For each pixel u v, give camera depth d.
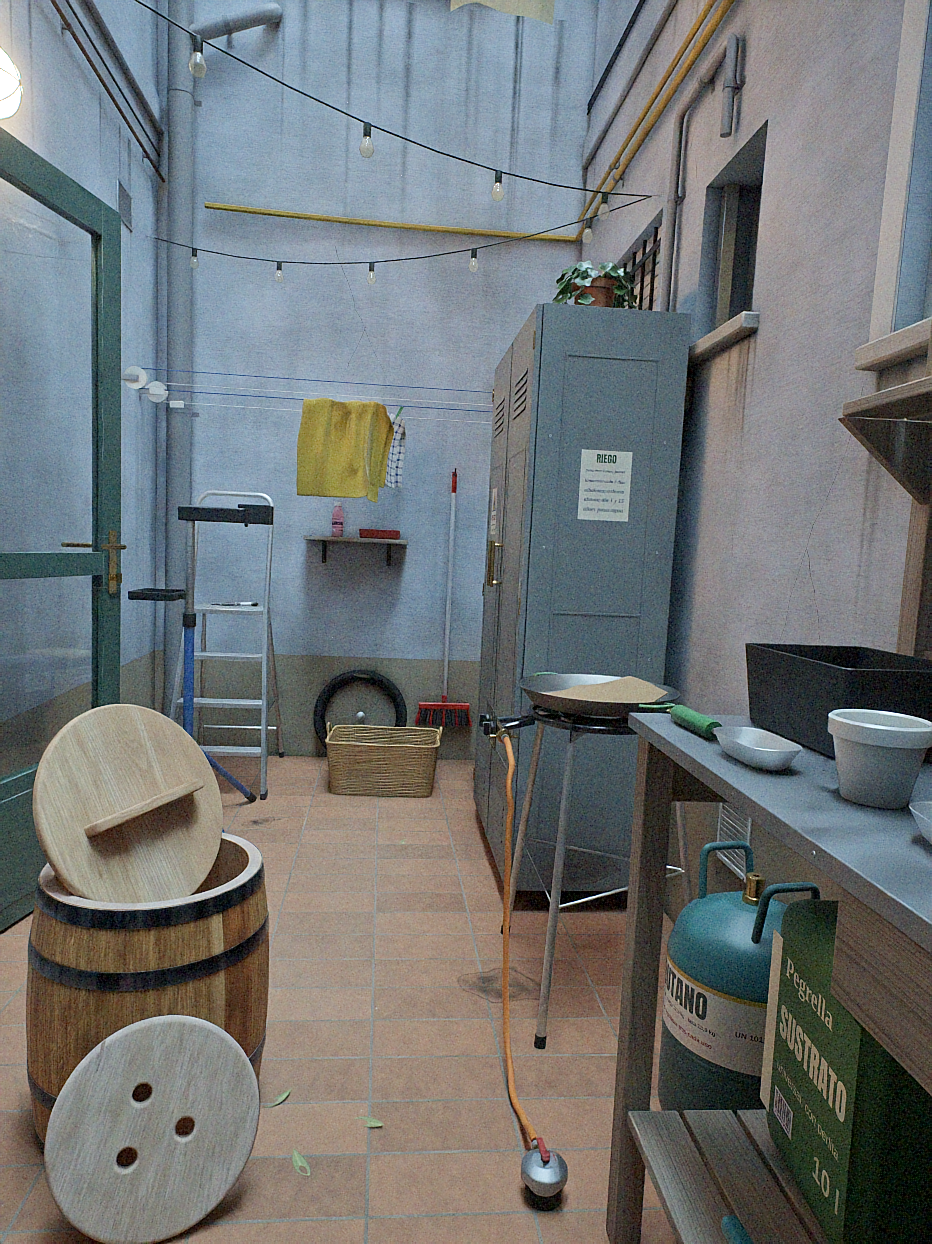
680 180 2.693
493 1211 1.391
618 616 2.449
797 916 1.174
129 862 1.502
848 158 1.698
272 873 2.724
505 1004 1.764
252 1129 1.374
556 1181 1.386
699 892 1.614
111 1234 1.272
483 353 4.071
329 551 4.103
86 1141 1.287
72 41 2.812
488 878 2.766
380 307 4.002
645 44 3.043
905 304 1.514
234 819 3.222
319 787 3.686
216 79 3.829
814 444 1.780
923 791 0.915
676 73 2.778
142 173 3.613
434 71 3.913
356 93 3.891
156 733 1.657
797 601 1.826
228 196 3.886
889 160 1.545
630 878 1.294
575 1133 1.583
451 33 3.903
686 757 1.039
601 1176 1.479
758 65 2.145
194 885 1.602
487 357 4.075
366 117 3.906
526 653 2.435
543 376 2.354
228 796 3.501
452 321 4.041
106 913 1.364
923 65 1.471
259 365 3.978
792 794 0.877
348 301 3.986
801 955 1.137
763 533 2.001
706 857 1.614
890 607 1.494
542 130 3.987
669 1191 1.138
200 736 4.077
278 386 3.997
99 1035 1.368
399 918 2.441
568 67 3.968
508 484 2.744
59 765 1.457
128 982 1.364
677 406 2.399
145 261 3.694
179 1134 1.431
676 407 2.399
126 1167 1.309
